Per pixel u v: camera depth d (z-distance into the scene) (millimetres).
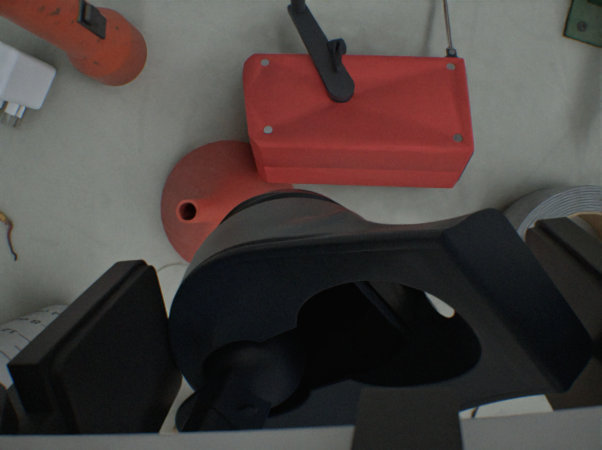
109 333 80
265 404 101
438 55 348
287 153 292
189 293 93
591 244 75
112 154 366
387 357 117
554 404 83
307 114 292
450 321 86
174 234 343
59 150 368
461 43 346
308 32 307
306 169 309
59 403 67
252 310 90
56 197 370
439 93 294
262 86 301
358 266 72
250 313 91
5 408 60
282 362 101
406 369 91
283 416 106
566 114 344
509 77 345
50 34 266
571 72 342
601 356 64
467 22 345
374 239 67
